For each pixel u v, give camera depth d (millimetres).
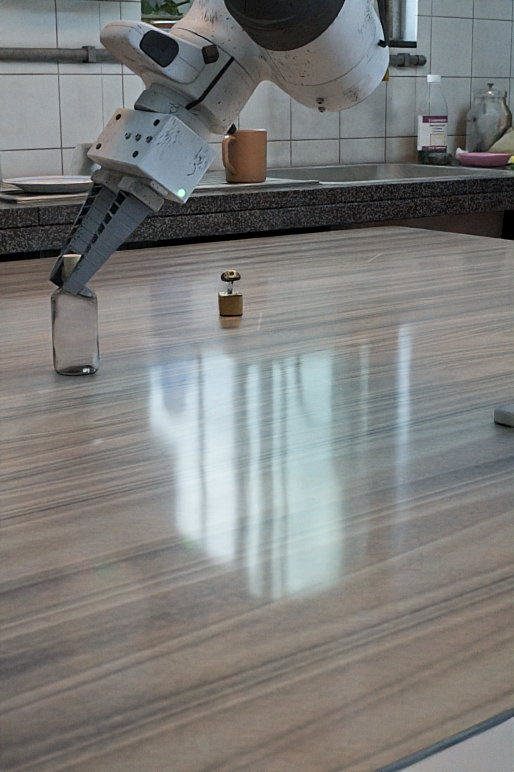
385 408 872
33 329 1181
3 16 2261
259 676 469
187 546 606
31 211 1744
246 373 985
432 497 677
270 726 431
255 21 851
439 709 442
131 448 776
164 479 713
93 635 506
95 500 676
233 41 948
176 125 925
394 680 464
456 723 432
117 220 944
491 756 415
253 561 586
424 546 603
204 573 571
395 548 601
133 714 440
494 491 687
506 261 1645
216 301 1335
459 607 531
